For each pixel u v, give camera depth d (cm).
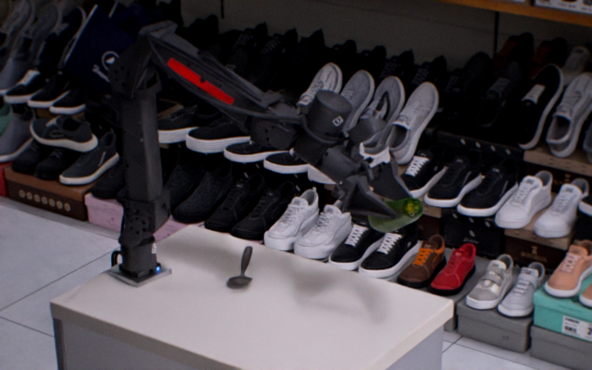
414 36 499.9
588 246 373.3
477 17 481.6
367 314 226.1
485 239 405.9
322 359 213.0
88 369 234.1
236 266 242.8
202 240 252.8
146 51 215.1
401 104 444.9
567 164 415.8
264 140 215.7
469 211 399.5
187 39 511.4
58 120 457.9
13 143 477.1
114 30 475.6
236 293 233.5
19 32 543.6
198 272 240.9
